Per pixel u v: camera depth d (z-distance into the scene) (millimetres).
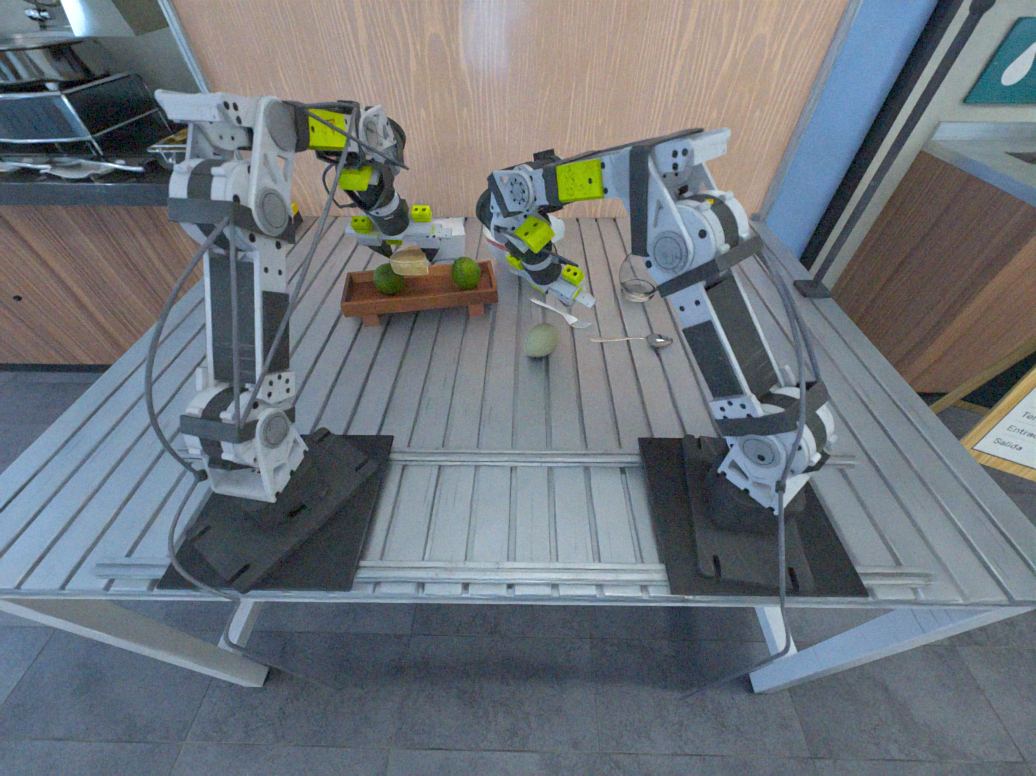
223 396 426
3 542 539
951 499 583
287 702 1137
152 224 1420
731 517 495
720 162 1101
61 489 601
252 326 423
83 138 1283
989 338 1588
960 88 1521
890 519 562
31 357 1899
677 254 394
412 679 1173
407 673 1183
